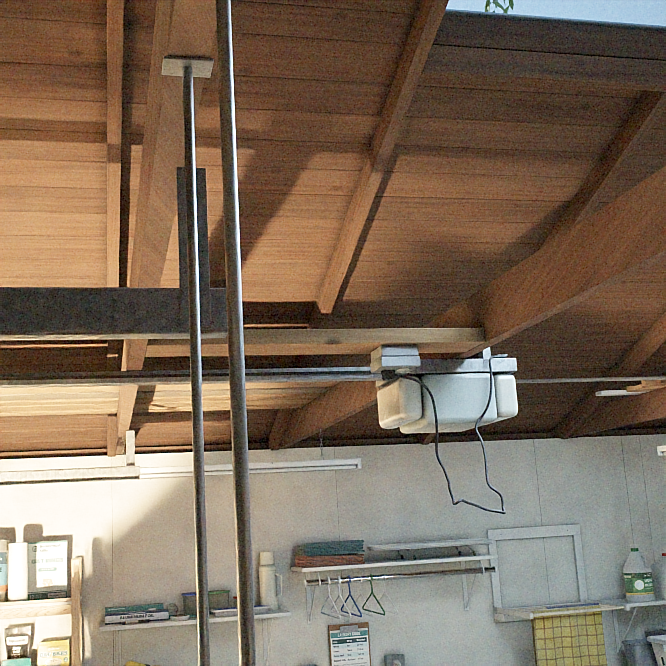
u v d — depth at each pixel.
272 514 5.097
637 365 4.819
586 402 5.287
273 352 2.333
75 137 2.990
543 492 5.488
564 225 3.693
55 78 2.767
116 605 4.814
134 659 4.779
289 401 4.328
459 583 5.256
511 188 3.521
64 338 1.063
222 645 4.893
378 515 5.231
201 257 1.096
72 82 2.789
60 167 3.103
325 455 5.234
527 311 2.126
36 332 1.037
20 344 4.038
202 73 0.883
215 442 5.199
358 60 2.859
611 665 5.360
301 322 4.182
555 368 4.934
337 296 4.030
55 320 1.044
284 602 5.012
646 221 1.658
